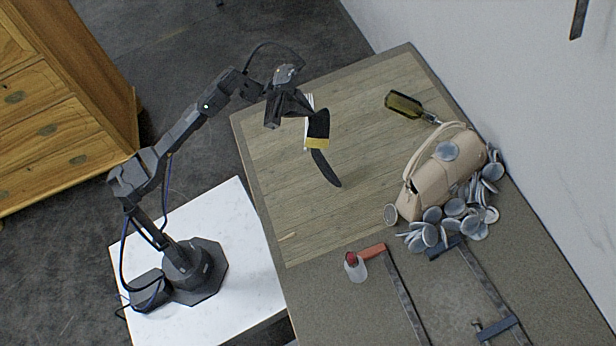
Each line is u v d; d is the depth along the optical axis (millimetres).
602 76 708
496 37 1011
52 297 2016
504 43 987
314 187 1371
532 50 887
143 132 2463
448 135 1359
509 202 1199
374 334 1099
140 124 2504
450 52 1314
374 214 1276
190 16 2969
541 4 791
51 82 1791
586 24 694
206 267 1307
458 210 1196
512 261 1113
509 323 1019
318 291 1194
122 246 1052
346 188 1343
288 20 2691
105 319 1890
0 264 2203
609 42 658
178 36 2876
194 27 2886
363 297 1157
